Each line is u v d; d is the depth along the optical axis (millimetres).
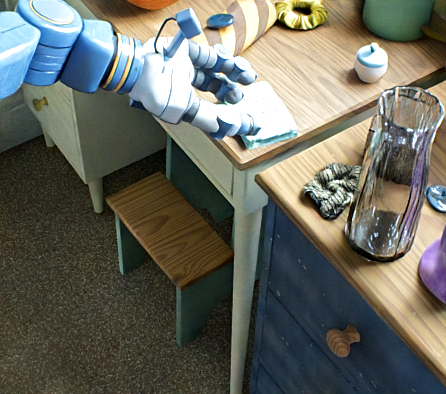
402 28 1196
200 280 1562
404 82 1158
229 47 1133
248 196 1130
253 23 1168
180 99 826
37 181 2017
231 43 1137
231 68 901
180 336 1691
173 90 824
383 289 909
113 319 1761
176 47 825
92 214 1952
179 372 1680
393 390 981
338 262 938
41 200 1976
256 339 1304
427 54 1200
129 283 1824
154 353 1709
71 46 798
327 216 970
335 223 970
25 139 2100
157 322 1759
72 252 1876
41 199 1978
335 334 987
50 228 1920
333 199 968
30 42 738
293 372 1230
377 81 1155
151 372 1679
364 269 926
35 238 1900
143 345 1720
